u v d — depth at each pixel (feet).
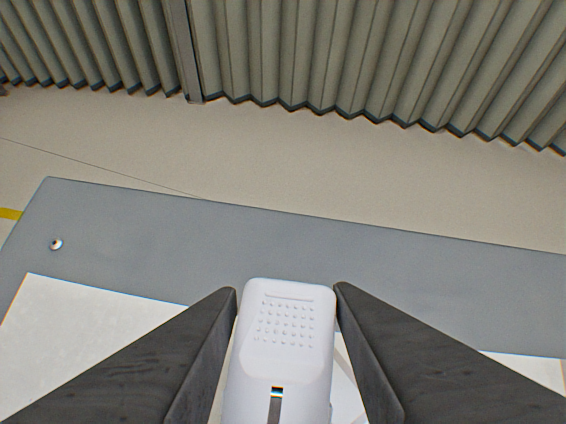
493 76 4.375
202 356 0.225
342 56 4.711
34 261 0.630
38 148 5.033
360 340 0.240
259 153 5.083
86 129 5.276
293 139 5.266
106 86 5.889
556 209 4.721
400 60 4.449
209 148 5.108
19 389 0.498
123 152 5.020
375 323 0.257
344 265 0.651
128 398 0.168
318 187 4.771
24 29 4.930
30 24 4.729
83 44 5.069
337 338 0.570
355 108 5.329
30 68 5.634
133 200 0.716
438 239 0.689
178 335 0.251
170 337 0.247
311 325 0.313
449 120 5.350
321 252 0.665
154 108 5.576
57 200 0.710
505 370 0.175
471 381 0.167
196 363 0.212
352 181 4.851
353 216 4.527
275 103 5.722
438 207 4.657
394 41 4.300
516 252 0.677
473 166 5.112
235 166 4.930
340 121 5.532
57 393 0.171
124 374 0.193
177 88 5.686
